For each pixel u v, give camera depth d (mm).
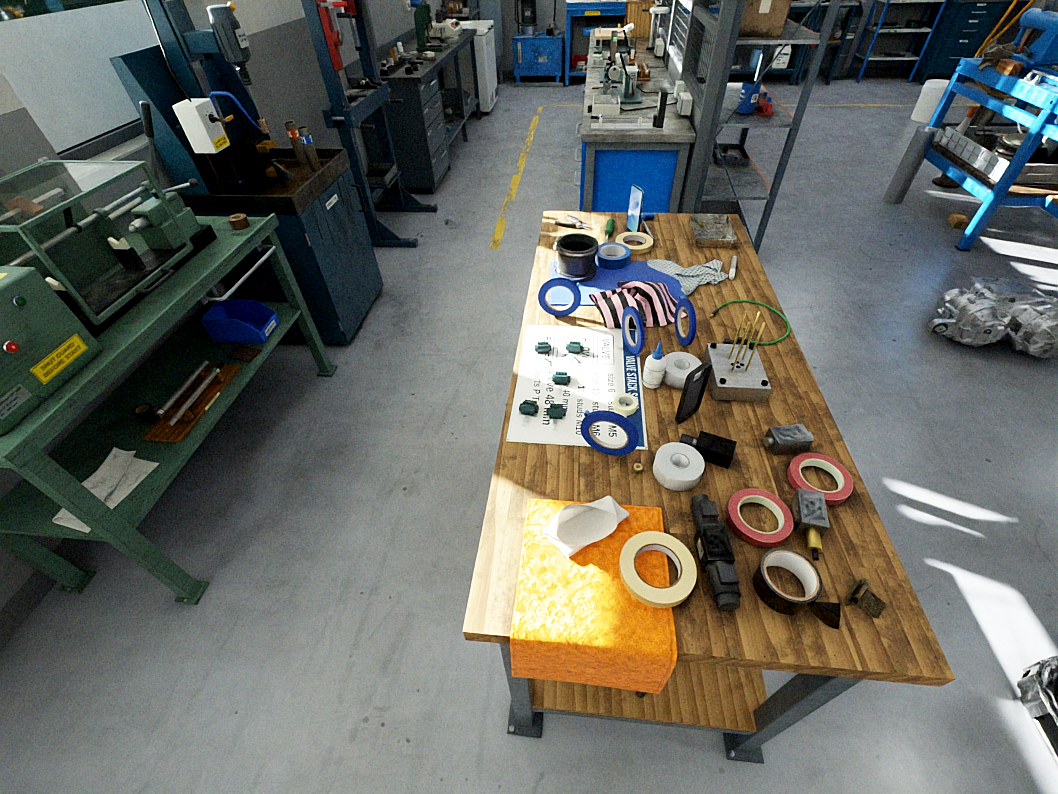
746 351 1194
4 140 1533
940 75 6358
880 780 1296
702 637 764
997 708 1406
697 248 1663
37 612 1679
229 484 2048
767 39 2217
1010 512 1860
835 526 896
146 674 1528
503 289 3090
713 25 2290
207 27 2354
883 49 6676
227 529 1894
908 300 2889
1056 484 1945
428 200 4127
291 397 2422
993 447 2086
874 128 5198
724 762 1332
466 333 2766
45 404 1230
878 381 2397
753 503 936
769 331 1321
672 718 1226
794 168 4437
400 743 1382
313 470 2090
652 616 785
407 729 1406
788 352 1256
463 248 3496
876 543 870
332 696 1471
